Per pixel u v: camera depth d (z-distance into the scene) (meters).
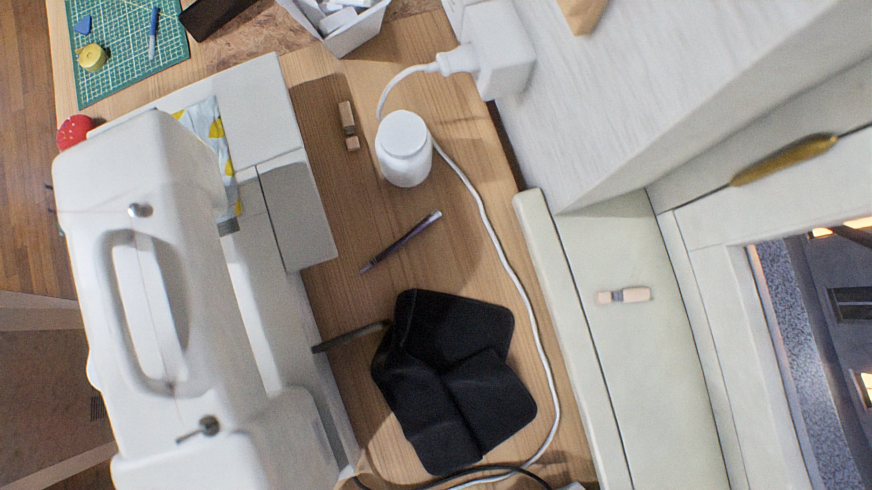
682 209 0.516
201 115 0.559
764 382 0.434
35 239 1.414
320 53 0.662
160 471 0.319
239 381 0.346
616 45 0.312
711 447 0.547
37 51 1.507
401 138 0.517
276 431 0.364
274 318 0.529
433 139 0.632
